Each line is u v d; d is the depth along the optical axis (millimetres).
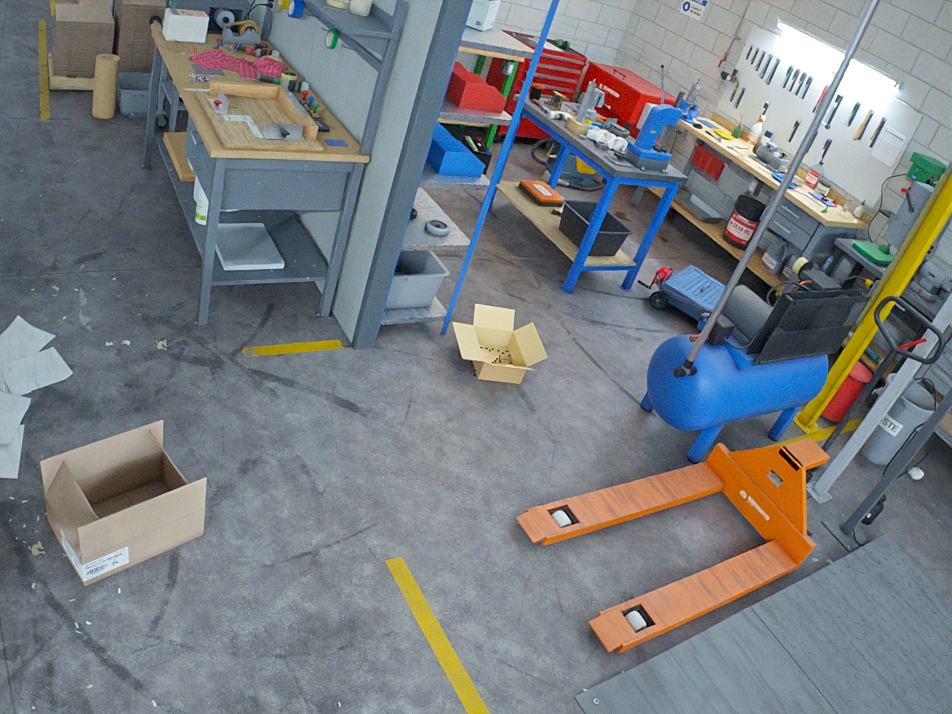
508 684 2372
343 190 3346
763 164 5447
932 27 4465
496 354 3916
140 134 4824
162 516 2261
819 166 5325
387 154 3147
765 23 5648
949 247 4619
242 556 2469
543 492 3180
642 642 2631
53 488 2201
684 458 3674
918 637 2950
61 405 2731
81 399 2792
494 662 2428
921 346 3192
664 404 3528
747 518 3372
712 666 2589
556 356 4080
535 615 2638
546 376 3895
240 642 2207
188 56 3709
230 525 2556
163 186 4331
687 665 2575
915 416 3932
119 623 2115
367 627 2397
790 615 2866
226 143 2894
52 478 2213
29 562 2161
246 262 3462
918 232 3557
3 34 5788
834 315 3563
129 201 4082
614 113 6422
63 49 4901
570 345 4217
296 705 2097
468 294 4337
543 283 4725
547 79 6383
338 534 2676
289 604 2376
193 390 3036
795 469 3142
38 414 2655
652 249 5754
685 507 3370
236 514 2603
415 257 3995
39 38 5898
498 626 2554
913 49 4620
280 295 3774
